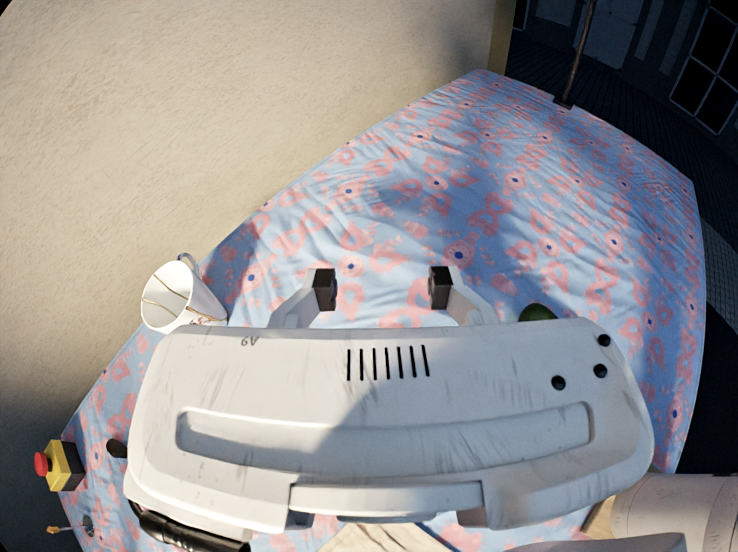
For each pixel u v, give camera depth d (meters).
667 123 2.201
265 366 0.090
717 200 1.452
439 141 0.508
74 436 0.257
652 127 2.071
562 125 0.542
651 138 1.927
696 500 0.080
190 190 0.417
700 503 0.074
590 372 0.080
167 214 0.403
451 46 0.705
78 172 0.233
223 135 0.407
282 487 0.061
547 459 0.061
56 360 0.296
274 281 0.377
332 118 0.577
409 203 0.427
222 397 0.081
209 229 0.498
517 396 0.078
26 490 0.208
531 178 0.444
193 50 0.269
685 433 0.199
